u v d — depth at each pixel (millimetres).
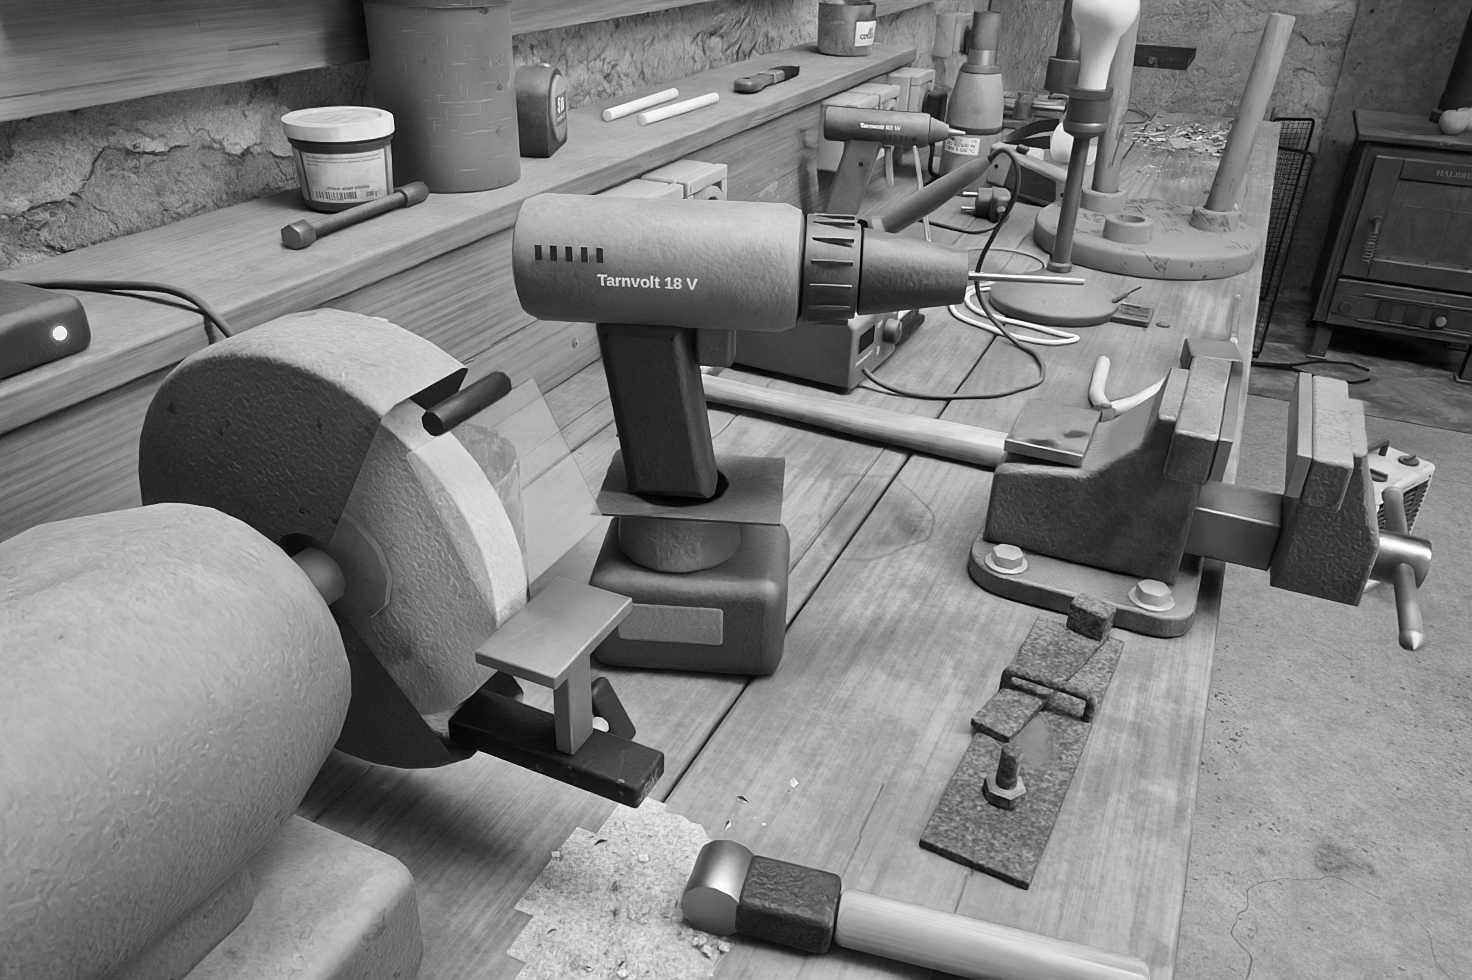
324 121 734
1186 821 511
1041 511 666
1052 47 3700
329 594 419
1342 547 602
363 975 386
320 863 399
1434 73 3470
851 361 910
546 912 455
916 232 1372
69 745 285
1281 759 1834
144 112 718
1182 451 593
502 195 806
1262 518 636
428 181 800
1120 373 985
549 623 415
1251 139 1253
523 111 897
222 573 339
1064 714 567
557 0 1028
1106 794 524
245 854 344
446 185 801
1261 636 2138
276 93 810
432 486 397
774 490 574
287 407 390
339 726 379
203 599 327
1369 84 3553
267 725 332
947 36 2332
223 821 322
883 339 962
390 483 406
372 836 490
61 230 687
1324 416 611
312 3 769
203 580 332
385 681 437
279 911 380
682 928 449
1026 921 459
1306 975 1468
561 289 502
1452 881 1616
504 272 817
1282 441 2909
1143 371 991
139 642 309
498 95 795
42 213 674
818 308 502
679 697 579
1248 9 3622
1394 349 3519
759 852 487
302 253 671
